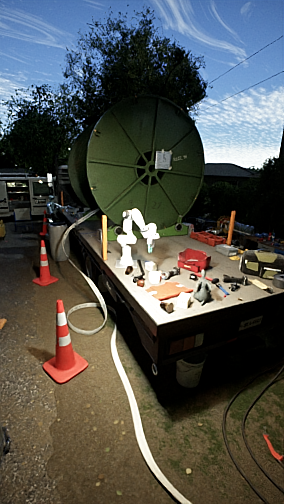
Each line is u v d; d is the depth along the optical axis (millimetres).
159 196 4429
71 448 1847
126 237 3013
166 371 2677
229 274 2929
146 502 1513
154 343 2001
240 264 2998
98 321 3579
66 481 1618
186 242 4320
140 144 3962
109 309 3908
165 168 4221
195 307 2162
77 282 4856
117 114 3608
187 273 2926
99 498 1528
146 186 4260
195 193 4724
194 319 2013
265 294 2434
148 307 2144
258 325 2623
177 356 2183
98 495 1545
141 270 2893
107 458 1785
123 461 1770
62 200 7376
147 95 3672
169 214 4645
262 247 5439
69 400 2279
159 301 2252
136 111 3753
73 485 1596
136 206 4313
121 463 1755
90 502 1503
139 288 2502
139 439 1925
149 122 3896
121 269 2994
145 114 3825
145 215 4386
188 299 2143
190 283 2652
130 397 2318
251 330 2567
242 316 2413
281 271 2743
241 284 2657
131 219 2951
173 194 4533
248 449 1841
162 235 4621
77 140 5365
